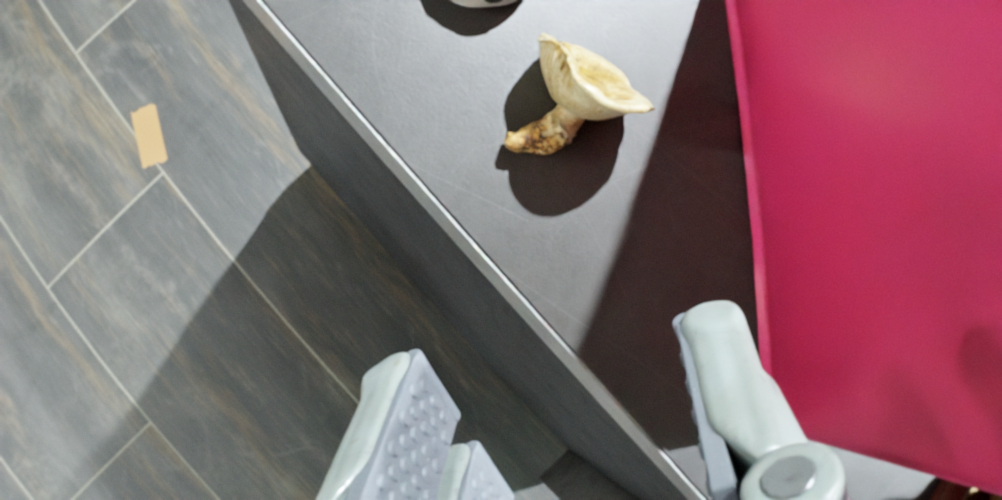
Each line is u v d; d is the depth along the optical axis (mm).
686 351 129
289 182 1232
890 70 243
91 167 1177
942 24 210
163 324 1175
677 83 365
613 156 356
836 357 284
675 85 365
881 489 364
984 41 191
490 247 342
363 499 112
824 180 296
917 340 230
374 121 339
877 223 259
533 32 355
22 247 1142
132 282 1173
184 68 1220
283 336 1207
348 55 340
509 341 660
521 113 351
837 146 285
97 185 1177
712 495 98
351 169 687
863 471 363
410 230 652
